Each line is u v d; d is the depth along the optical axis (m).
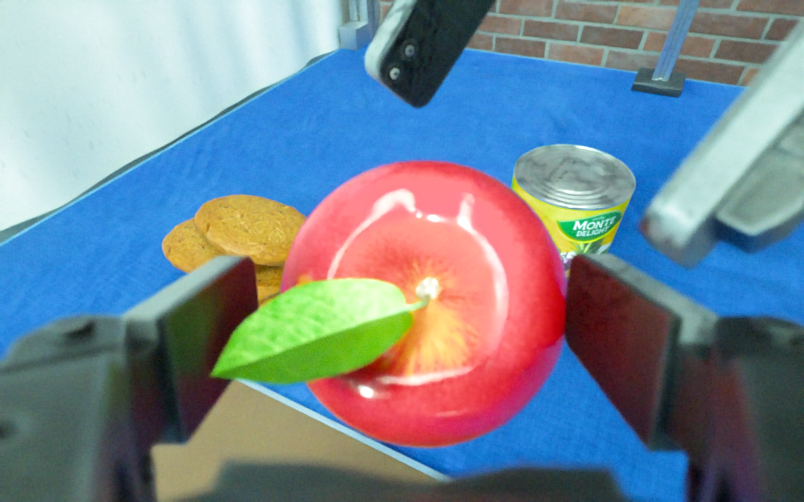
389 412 0.090
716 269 0.352
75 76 0.449
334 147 0.526
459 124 0.551
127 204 0.463
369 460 0.255
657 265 0.358
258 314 0.086
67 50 0.436
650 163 0.465
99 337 0.053
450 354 0.092
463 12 0.110
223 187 0.477
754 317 0.052
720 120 0.058
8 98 0.401
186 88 0.556
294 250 0.103
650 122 0.529
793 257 0.357
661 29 1.518
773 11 1.345
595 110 0.558
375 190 0.099
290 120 0.585
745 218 0.058
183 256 0.316
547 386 0.286
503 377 0.089
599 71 0.646
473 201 0.094
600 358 0.080
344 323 0.085
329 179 0.477
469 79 0.650
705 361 0.055
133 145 0.524
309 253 0.097
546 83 0.625
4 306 0.365
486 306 0.092
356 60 0.732
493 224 0.092
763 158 0.057
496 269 0.091
